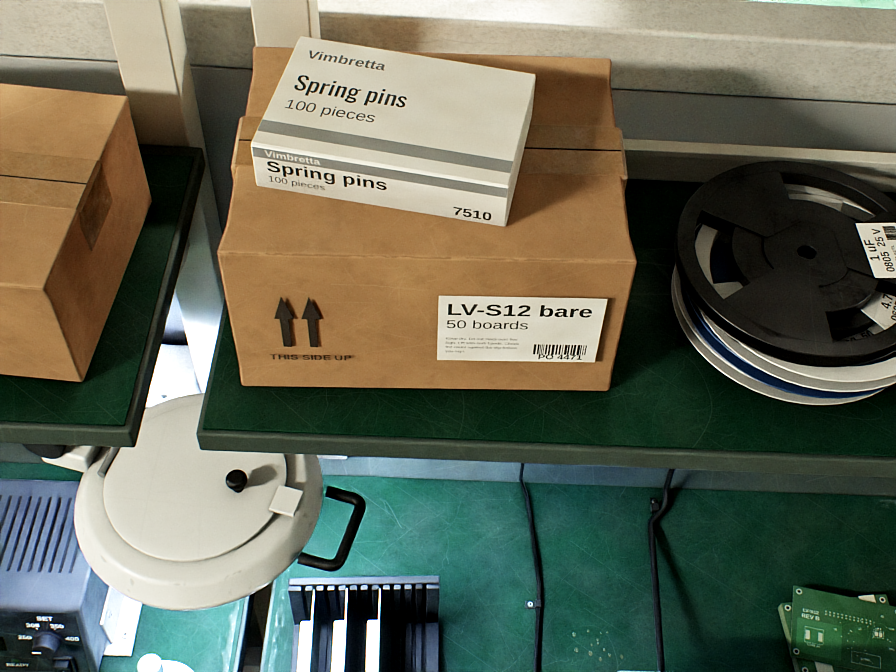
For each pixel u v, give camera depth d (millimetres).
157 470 903
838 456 756
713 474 1275
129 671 1093
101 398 744
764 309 763
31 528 1057
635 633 1150
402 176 666
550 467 1267
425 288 685
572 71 779
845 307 770
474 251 672
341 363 741
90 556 877
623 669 1126
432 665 1105
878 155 894
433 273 676
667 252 856
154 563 862
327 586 1072
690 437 755
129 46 823
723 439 756
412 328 713
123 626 1117
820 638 1145
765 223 812
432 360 740
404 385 760
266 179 686
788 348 743
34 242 693
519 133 686
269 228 672
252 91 746
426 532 1205
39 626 1027
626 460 755
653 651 1140
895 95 939
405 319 706
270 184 689
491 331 716
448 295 690
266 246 663
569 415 759
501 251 673
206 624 1127
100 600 1070
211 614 1134
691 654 1141
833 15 921
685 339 806
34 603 1013
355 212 685
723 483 1268
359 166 665
